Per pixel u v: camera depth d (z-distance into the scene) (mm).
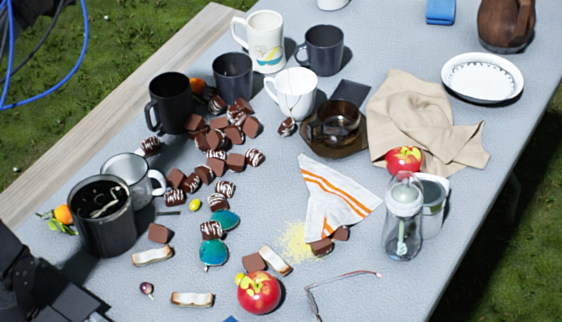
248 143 1655
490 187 1543
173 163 1623
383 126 1610
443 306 2225
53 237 1497
